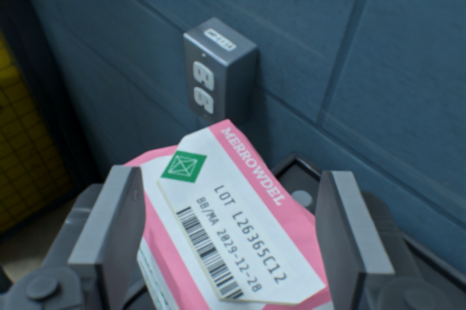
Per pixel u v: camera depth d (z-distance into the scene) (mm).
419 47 324
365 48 358
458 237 405
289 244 188
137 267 1277
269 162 576
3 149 1195
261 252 185
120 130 1005
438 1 297
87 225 92
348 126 424
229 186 205
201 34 462
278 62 447
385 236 96
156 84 706
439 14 301
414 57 331
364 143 421
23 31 955
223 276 178
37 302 74
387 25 333
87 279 85
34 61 1017
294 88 451
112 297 92
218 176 209
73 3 772
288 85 456
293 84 449
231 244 187
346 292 90
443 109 339
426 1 302
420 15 310
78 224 98
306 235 191
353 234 90
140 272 1268
